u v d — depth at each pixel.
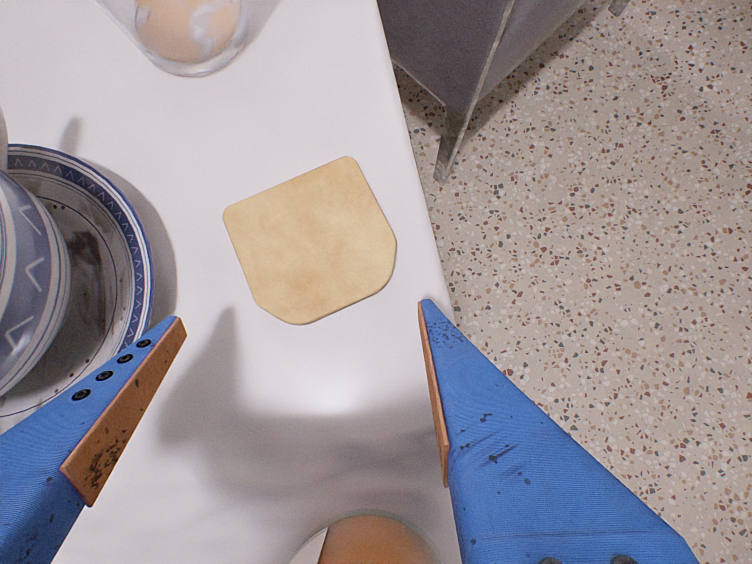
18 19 0.228
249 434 0.187
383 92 0.218
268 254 0.194
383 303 0.197
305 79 0.220
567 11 0.695
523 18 0.615
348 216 0.197
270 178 0.210
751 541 0.874
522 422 0.096
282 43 0.224
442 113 1.060
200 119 0.216
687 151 1.032
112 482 0.184
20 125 0.217
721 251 0.986
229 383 0.192
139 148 0.214
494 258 0.989
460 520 0.082
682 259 0.983
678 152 1.032
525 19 0.618
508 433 0.094
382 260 0.193
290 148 0.213
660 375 0.936
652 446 0.909
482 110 1.060
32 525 0.088
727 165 1.024
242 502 0.182
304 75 0.220
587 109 1.057
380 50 0.223
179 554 0.179
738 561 0.867
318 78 0.220
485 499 0.080
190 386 0.192
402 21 0.646
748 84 1.063
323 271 0.192
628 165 1.028
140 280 0.185
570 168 1.028
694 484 0.894
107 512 0.182
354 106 0.216
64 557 0.179
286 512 0.181
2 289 0.129
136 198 0.209
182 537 0.180
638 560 0.069
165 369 0.140
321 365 0.192
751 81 1.064
